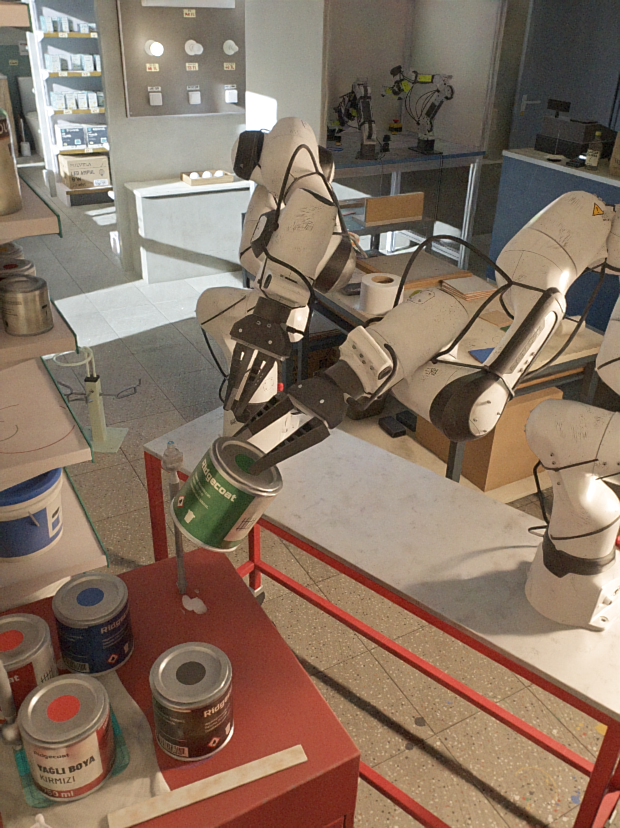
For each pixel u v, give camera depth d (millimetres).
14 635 1022
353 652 2253
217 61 4771
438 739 2001
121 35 4423
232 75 4858
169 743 979
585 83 6027
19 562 1371
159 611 1222
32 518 1323
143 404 3532
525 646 1262
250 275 3416
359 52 4874
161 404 3538
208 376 3807
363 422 3058
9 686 936
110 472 3036
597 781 1230
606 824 1727
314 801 1004
